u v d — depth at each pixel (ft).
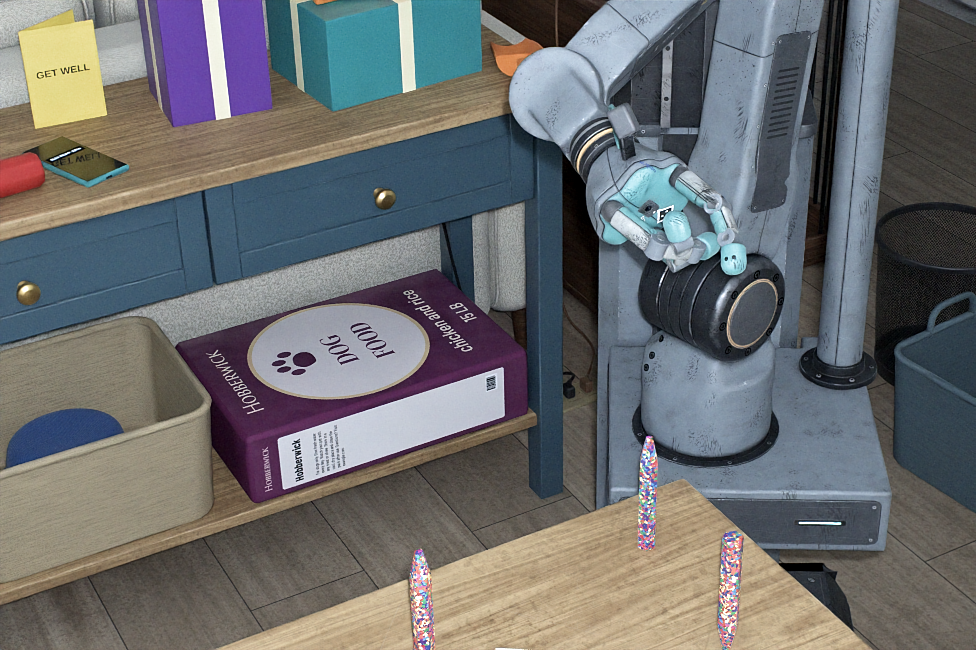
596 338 11.150
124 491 8.351
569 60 4.994
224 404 8.815
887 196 12.760
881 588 8.953
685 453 6.103
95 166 7.666
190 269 7.900
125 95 8.421
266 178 7.878
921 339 9.701
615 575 5.295
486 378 9.127
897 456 9.854
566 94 4.961
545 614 5.148
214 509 8.758
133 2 9.058
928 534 9.326
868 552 9.208
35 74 7.985
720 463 6.083
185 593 9.066
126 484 8.335
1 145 7.959
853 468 6.045
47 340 8.949
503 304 10.633
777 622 5.090
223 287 9.536
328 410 8.743
